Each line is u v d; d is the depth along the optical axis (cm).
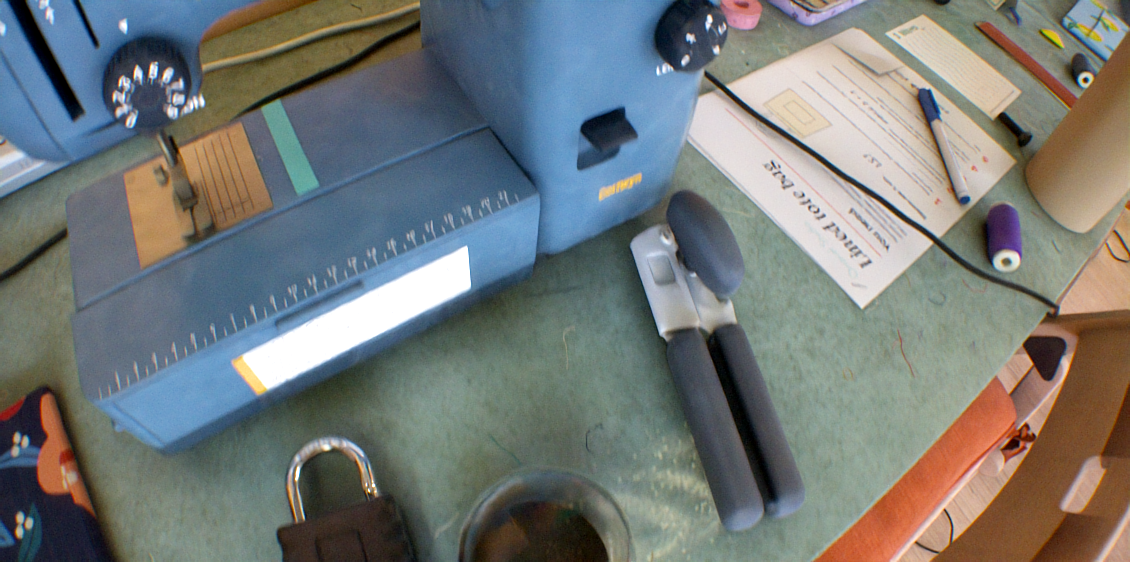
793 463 29.6
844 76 52.9
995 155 49.6
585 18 24.1
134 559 26.8
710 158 45.1
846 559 48.4
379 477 30.9
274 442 31.2
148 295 25.5
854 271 40.5
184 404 26.1
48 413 29.2
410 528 29.6
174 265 26.4
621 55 26.8
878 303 39.4
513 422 33.2
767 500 29.5
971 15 65.0
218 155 30.2
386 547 26.2
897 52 56.9
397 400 33.2
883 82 53.3
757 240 41.3
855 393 35.6
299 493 28.2
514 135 30.4
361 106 32.8
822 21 58.1
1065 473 40.1
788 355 36.7
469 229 29.2
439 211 29.2
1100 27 70.4
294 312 26.1
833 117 49.3
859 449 33.6
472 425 32.9
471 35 29.7
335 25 51.0
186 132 42.9
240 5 18.6
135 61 15.9
